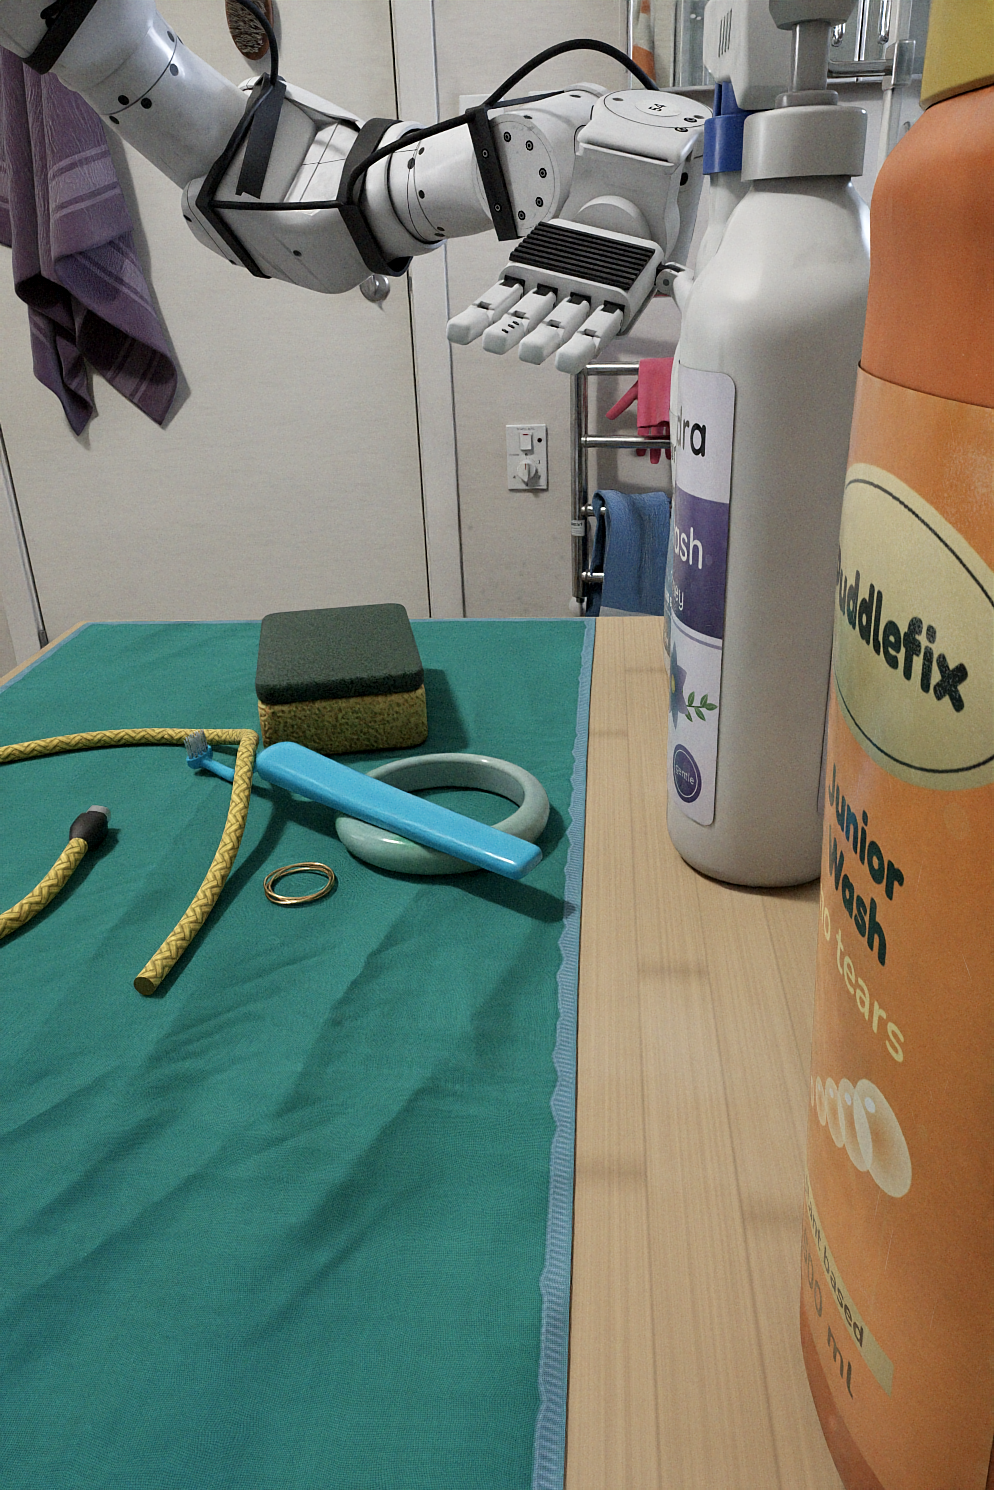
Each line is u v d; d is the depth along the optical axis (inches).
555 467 80.58
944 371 4.10
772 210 10.93
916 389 4.34
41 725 18.48
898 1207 5.38
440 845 13.05
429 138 31.31
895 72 33.81
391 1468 7.00
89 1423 7.35
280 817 15.15
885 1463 6.06
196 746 16.46
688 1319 7.93
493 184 29.76
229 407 81.01
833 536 11.23
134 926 12.78
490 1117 9.79
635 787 15.67
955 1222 5.00
